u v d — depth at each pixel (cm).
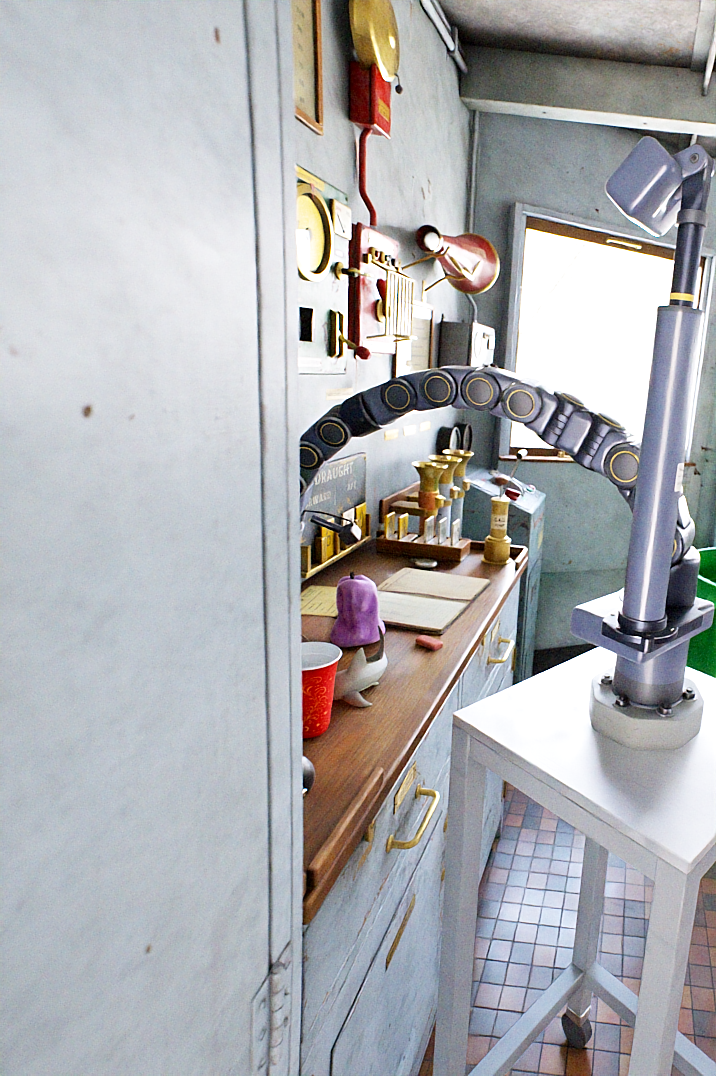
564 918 163.3
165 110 24.6
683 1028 139.7
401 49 154.6
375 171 147.6
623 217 257.7
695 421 291.3
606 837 71.0
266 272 31.6
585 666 103.8
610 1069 130.2
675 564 80.3
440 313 205.0
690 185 63.9
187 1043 33.2
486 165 227.6
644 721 81.3
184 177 25.7
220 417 29.4
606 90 197.2
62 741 23.1
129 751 26.3
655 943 68.1
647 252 263.1
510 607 161.1
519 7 172.7
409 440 190.5
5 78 19.0
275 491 34.7
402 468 187.3
